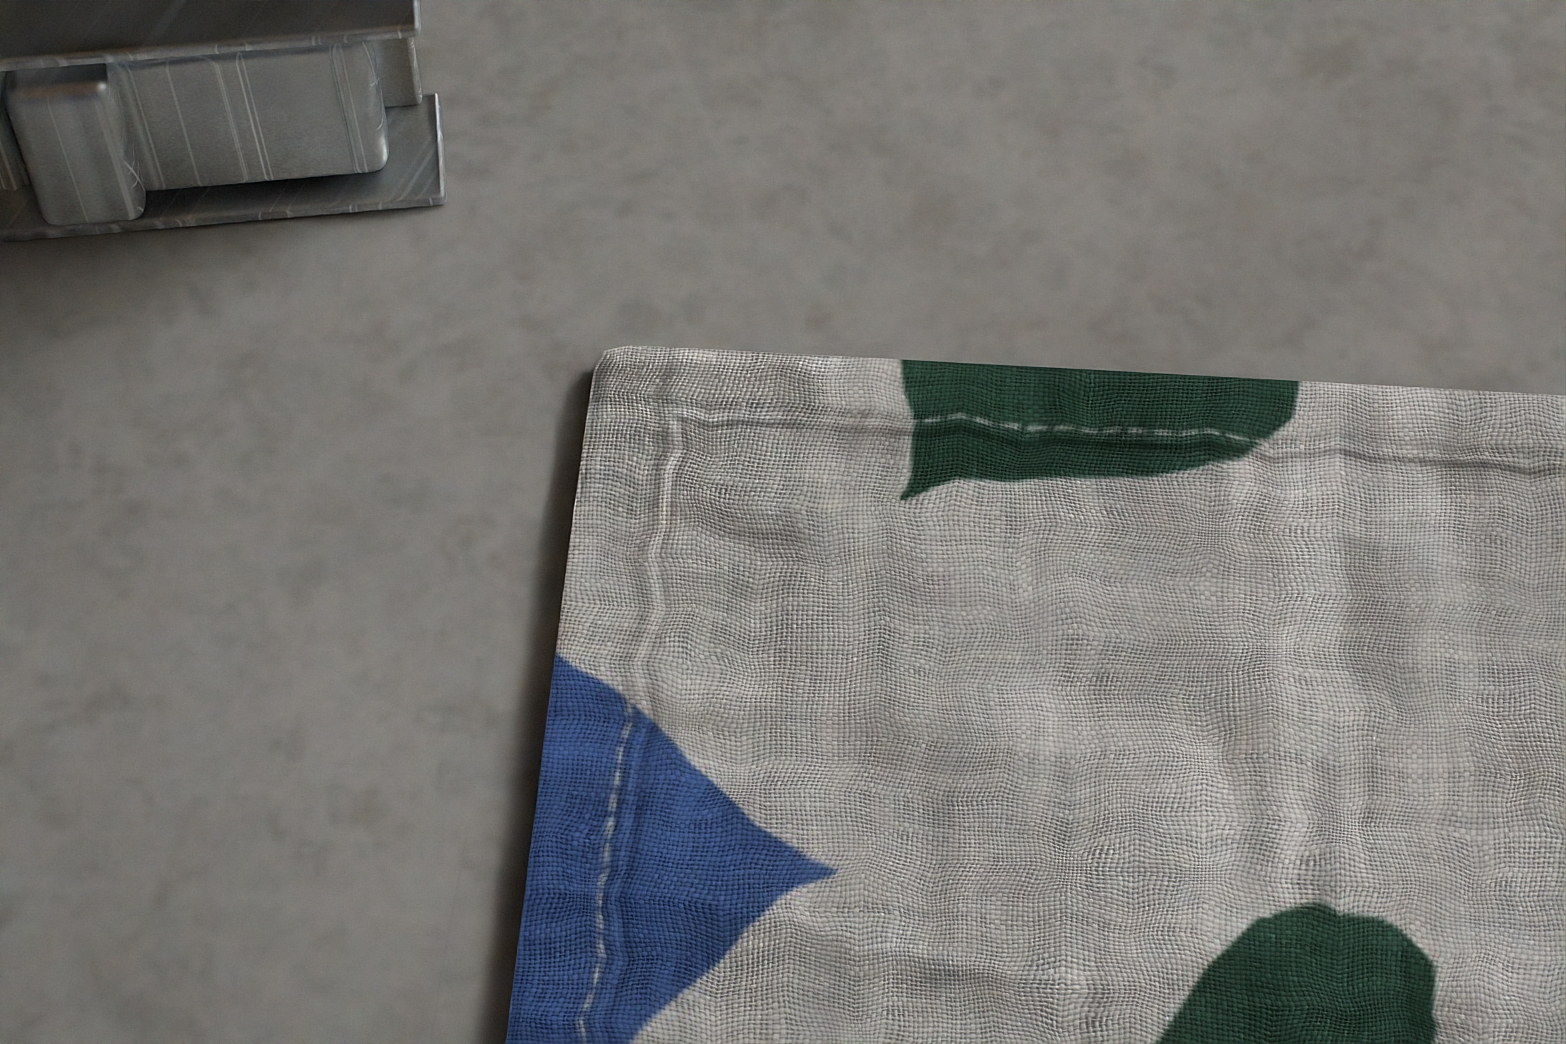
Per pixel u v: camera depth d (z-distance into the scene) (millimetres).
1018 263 398
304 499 383
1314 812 358
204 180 398
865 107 410
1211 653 368
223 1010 352
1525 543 374
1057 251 399
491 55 415
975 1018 347
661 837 358
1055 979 349
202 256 401
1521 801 358
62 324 396
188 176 397
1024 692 366
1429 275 396
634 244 400
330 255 400
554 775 362
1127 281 396
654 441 383
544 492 383
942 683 367
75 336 395
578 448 386
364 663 373
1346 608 370
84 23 376
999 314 394
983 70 412
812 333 393
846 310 395
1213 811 358
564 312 396
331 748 367
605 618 372
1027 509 378
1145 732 363
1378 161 404
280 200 402
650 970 351
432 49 416
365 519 382
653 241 401
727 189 404
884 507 378
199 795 365
